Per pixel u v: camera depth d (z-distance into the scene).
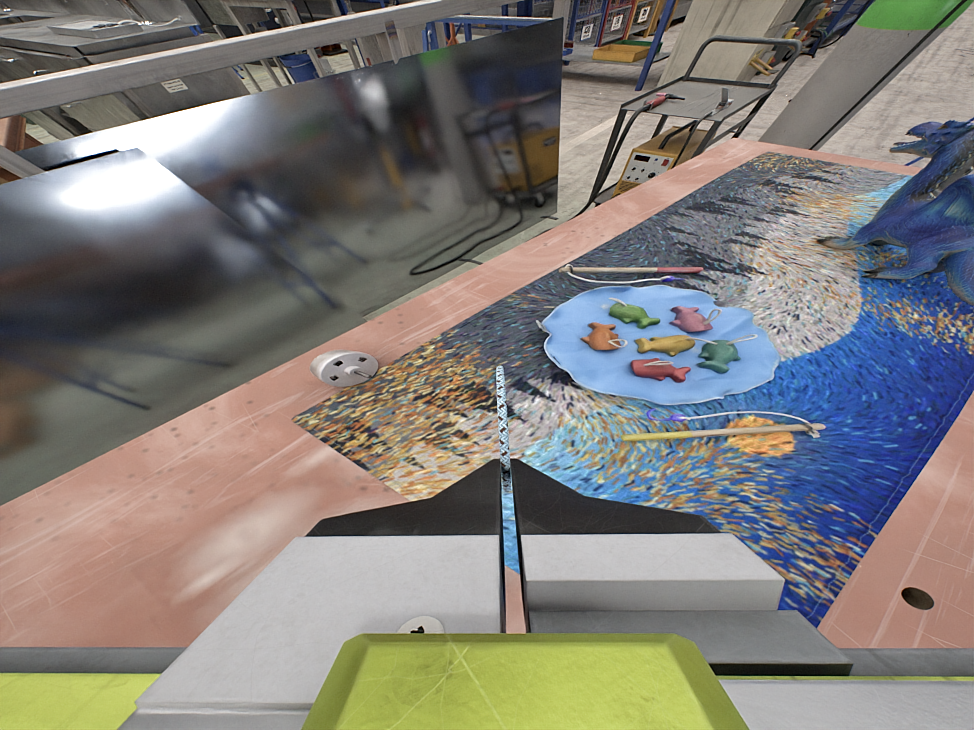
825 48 3.569
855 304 0.427
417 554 0.055
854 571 0.264
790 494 0.298
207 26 5.440
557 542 0.057
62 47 1.316
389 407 0.364
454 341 0.415
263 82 3.589
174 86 1.542
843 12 3.134
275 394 0.380
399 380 0.384
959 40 3.561
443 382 0.381
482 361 0.396
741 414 0.344
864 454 0.316
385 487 0.315
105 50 1.361
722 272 0.471
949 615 0.247
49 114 2.095
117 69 0.574
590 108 2.826
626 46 2.955
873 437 0.325
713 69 2.704
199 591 0.272
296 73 2.706
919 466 0.308
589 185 2.088
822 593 0.256
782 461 0.315
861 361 0.377
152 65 0.597
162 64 0.604
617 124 1.333
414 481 0.317
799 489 0.300
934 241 0.393
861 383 0.360
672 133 1.385
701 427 0.338
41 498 0.321
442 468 0.323
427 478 0.318
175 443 0.350
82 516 0.310
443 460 0.328
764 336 0.397
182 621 0.261
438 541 0.058
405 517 0.069
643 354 0.381
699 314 0.394
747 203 0.570
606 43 4.001
